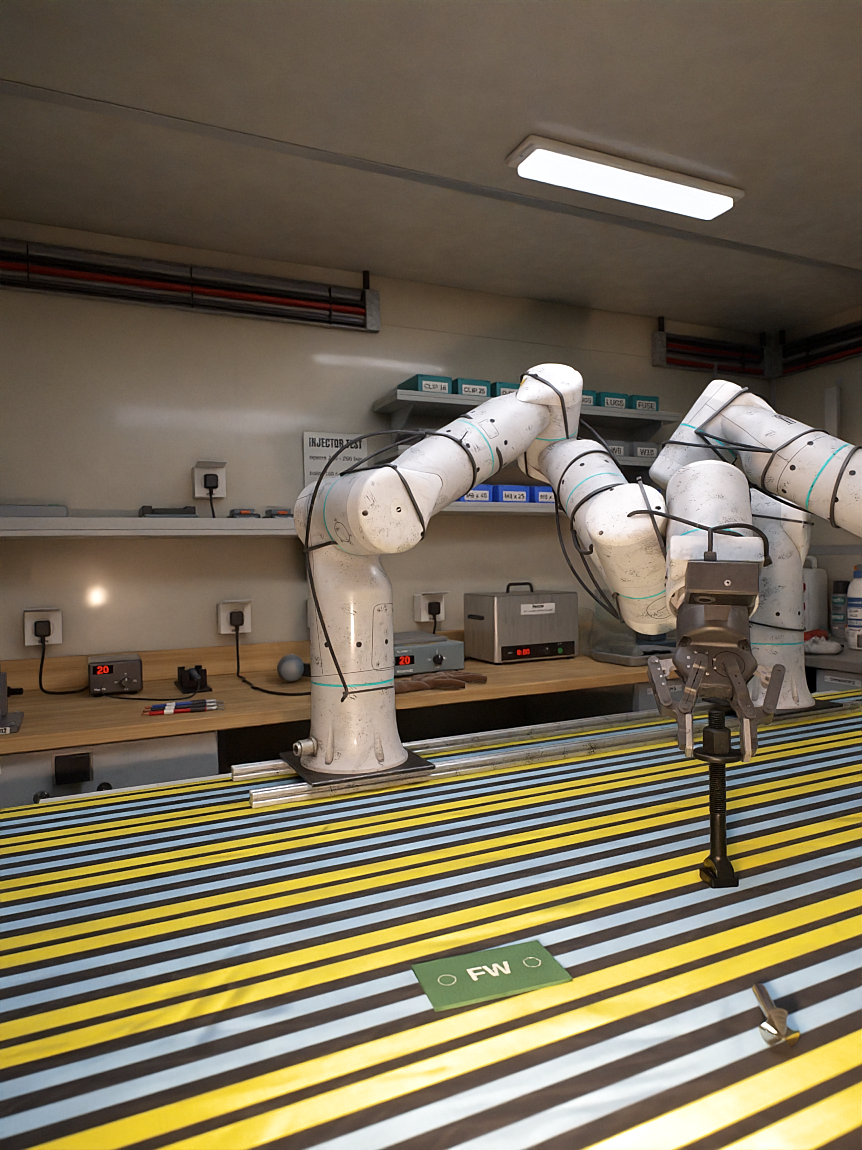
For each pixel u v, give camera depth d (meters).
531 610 2.220
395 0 1.184
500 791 1.035
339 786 1.036
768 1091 0.449
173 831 0.906
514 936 0.638
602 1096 0.447
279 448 2.199
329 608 1.062
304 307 2.225
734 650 0.784
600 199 1.860
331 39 1.270
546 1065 0.476
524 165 1.627
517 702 2.555
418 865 0.790
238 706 1.641
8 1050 0.501
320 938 0.642
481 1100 0.446
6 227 1.898
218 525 1.891
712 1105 0.438
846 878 0.738
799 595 1.441
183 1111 0.442
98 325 1.990
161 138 1.555
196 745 1.549
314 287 2.238
